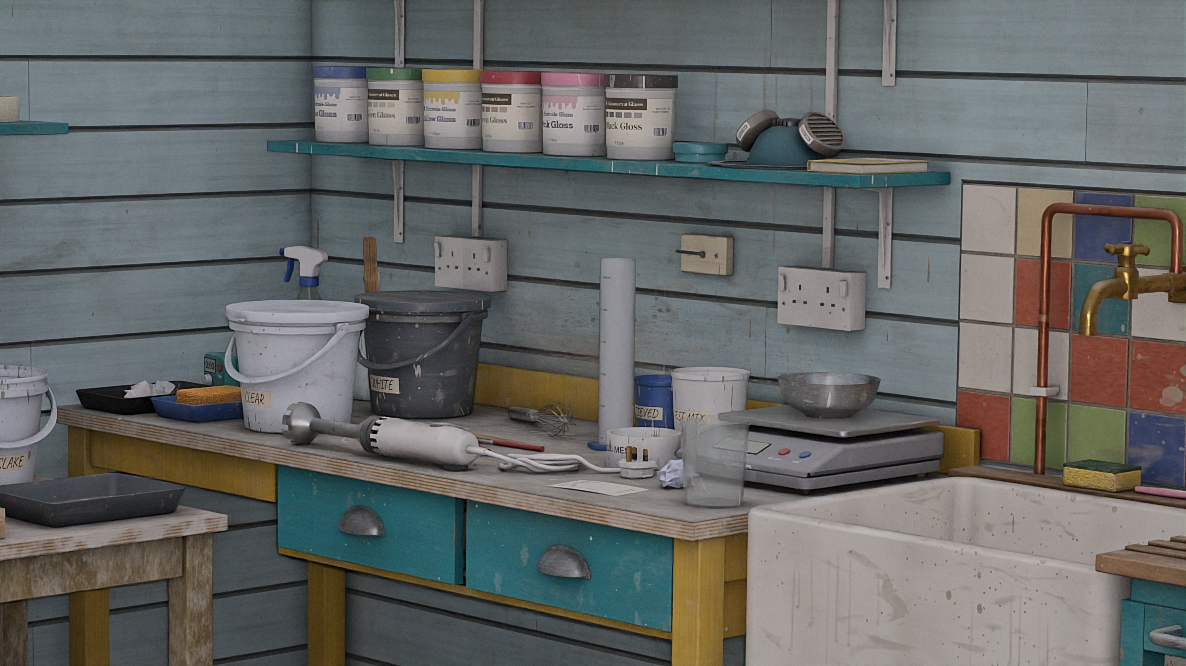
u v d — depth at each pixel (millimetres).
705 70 4652
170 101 5151
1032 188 4202
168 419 4815
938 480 4131
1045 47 4167
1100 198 4115
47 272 5010
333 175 5334
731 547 3981
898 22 4358
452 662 5180
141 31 5097
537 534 4144
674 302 4729
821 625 3782
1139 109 4058
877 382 4269
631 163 4494
